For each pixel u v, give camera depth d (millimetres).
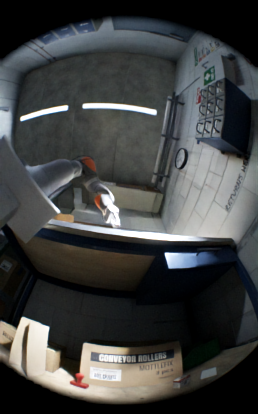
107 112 1732
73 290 719
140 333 514
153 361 160
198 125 575
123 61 1001
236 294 340
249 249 368
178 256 419
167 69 1057
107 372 111
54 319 485
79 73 1130
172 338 456
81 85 1334
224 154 608
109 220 849
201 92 392
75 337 415
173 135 1467
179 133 1385
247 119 276
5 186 238
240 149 398
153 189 1975
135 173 2406
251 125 283
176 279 412
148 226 1697
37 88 1136
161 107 1632
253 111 210
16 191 259
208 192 826
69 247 508
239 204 494
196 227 949
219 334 263
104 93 1492
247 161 403
